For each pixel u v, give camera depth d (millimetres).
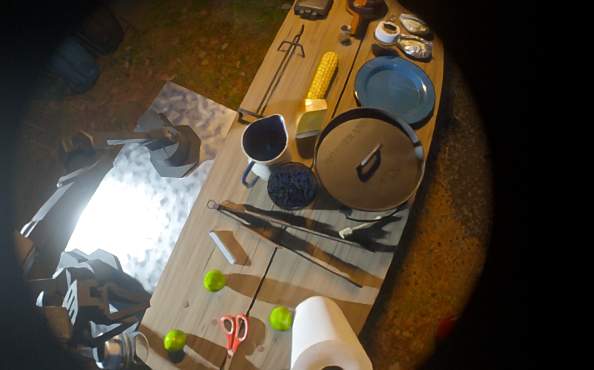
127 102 1769
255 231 549
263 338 517
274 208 570
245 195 593
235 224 584
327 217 539
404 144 420
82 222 826
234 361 520
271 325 519
